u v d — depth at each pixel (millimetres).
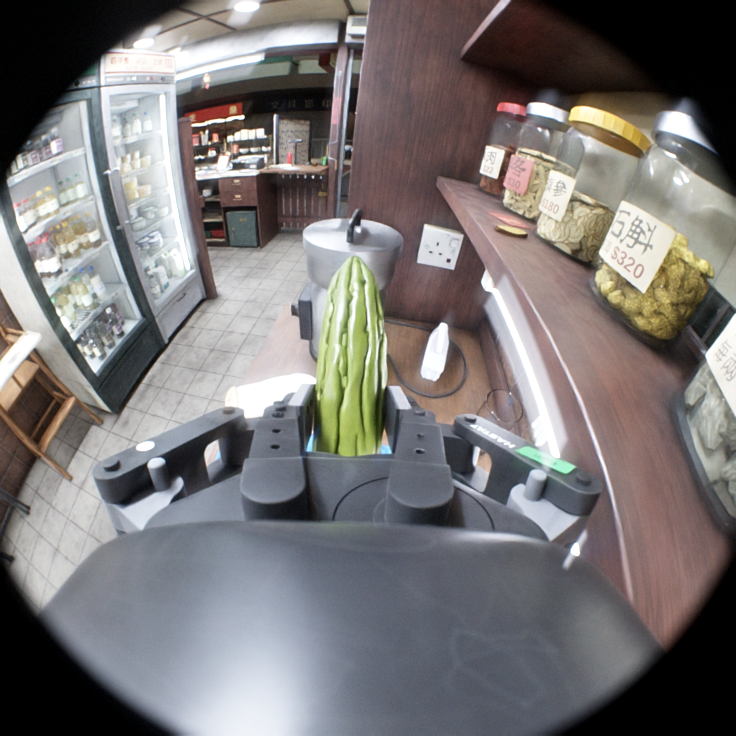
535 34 130
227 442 91
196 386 1557
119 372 1280
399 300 722
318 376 139
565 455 92
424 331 728
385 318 748
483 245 216
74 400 1023
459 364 657
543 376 118
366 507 53
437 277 660
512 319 157
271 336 656
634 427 82
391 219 568
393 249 409
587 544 66
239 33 1281
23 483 812
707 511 53
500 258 180
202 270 1978
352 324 141
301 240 3155
